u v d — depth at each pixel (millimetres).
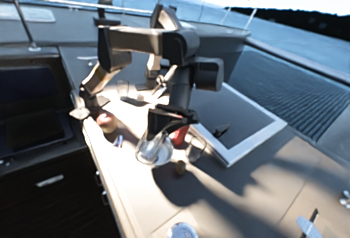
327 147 1254
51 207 1186
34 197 1219
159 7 616
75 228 1117
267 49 3503
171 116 328
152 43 355
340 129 1515
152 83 945
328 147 1257
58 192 1276
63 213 1171
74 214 1178
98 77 546
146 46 371
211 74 320
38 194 1240
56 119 1164
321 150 1084
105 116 615
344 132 1485
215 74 316
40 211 1155
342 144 1325
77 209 1206
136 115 757
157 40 338
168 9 621
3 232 1034
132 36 379
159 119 363
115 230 1153
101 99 791
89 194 1301
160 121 361
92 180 1392
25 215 1122
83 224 1142
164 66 1238
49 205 1193
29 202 1189
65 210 1187
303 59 3068
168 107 358
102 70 508
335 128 1512
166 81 593
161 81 625
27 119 1074
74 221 1146
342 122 1635
